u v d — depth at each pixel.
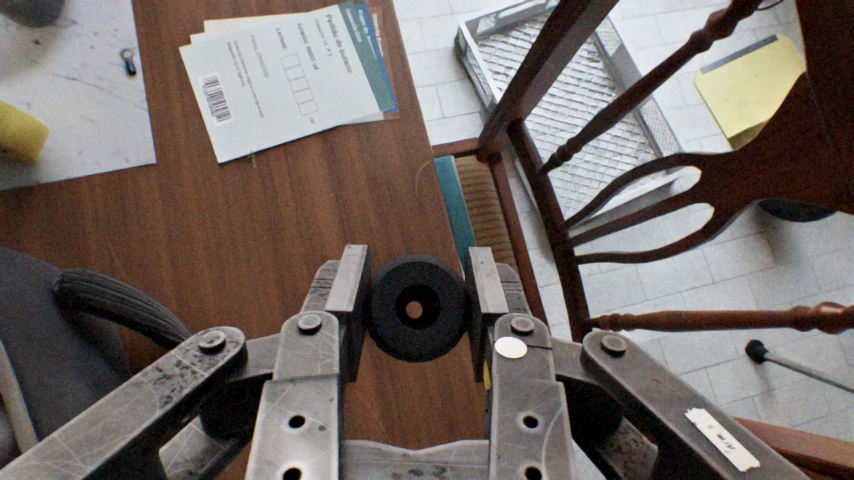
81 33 0.354
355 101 0.368
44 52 0.349
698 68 1.297
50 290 0.264
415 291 0.138
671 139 1.246
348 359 0.109
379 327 0.117
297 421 0.068
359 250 0.129
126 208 0.335
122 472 0.068
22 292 0.246
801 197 0.301
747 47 1.322
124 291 0.281
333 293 0.109
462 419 0.334
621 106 0.425
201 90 0.355
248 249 0.339
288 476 0.060
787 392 1.151
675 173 1.127
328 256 0.345
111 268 0.326
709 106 1.272
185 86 0.357
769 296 1.193
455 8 1.247
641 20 1.306
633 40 1.290
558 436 0.066
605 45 1.262
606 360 0.089
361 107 0.367
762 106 1.292
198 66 0.359
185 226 0.337
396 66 0.379
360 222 0.352
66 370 0.243
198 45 0.362
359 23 0.381
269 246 0.341
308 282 0.340
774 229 1.230
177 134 0.349
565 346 0.100
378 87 0.372
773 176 0.316
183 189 0.342
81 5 0.359
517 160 1.172
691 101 1.275
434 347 0.117
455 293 0.120
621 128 1.228
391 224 0.355
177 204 0.340
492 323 0.106
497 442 0.065
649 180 1.209
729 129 1.266
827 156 0.283
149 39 0.360
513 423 0.068
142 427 0.071
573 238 0.558
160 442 0.074
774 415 1.136
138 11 0.364
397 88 0.376
